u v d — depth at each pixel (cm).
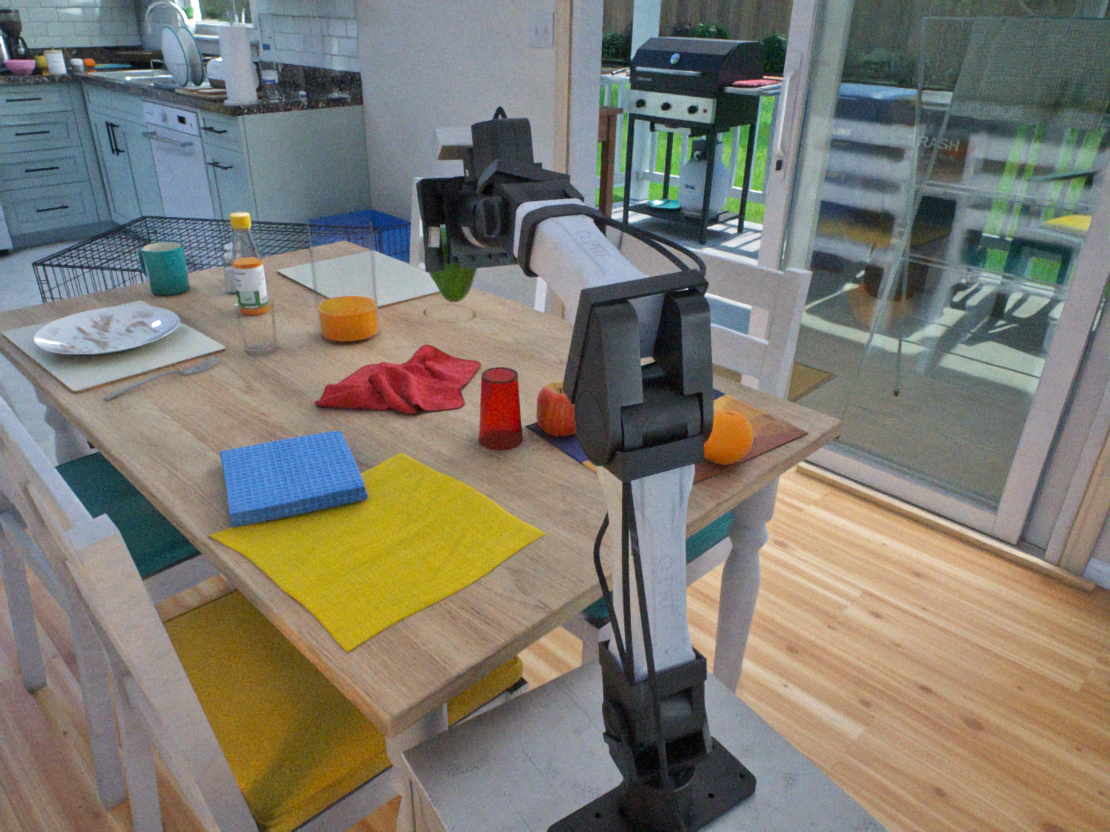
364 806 105.2
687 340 60.1
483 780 77.5
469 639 82.4
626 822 72.6
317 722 105.9
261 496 100.5
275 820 94.7
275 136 347.2
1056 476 214.4
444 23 316.6
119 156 445.5
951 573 213.7
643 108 486.8
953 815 150.1
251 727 105.3
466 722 83.6
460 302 172.1
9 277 419.5
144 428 120.8
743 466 113.6
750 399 132.6
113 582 70.1
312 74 389.1
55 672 178.2
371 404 126.9
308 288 178.1
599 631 130.2
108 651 116.6
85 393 131.0
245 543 96.0
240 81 332.4
